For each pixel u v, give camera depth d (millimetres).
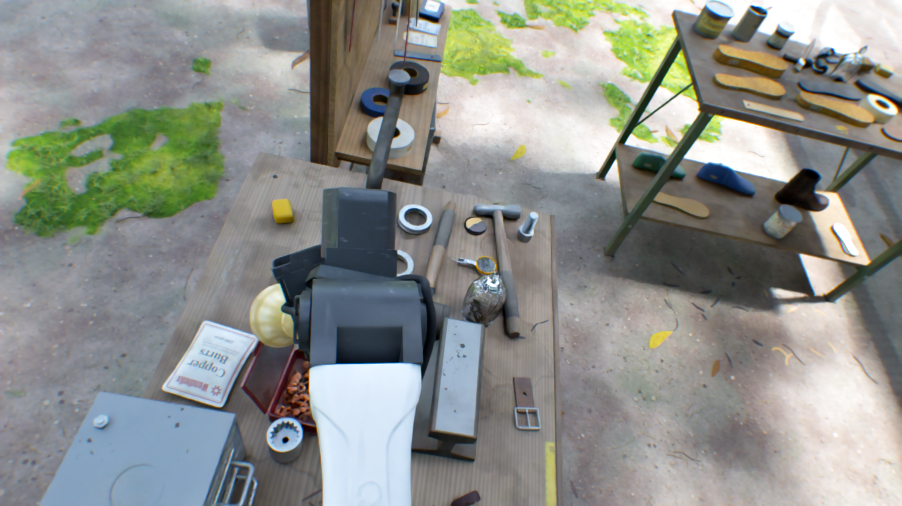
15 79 2158
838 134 1671
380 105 1517
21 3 2430
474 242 1055
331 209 403
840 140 1673
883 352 2250
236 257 926
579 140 2677
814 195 2308
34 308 1635
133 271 1773
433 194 1109
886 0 4783
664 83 3148
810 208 2339
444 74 2772
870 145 1678
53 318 1629
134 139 2102
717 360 2042
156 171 2033
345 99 1411
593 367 1917
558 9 3429
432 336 358
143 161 2048
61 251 1763
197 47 2500
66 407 1492
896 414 2072
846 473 1874
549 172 2489
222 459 622
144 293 1736
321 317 323
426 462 788
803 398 2026
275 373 766
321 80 1220
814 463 1872
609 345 1987
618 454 1743
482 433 831
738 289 2293
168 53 2435
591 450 1732
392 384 315
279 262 498
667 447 1793
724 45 1867
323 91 1242
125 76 2294
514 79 2874
